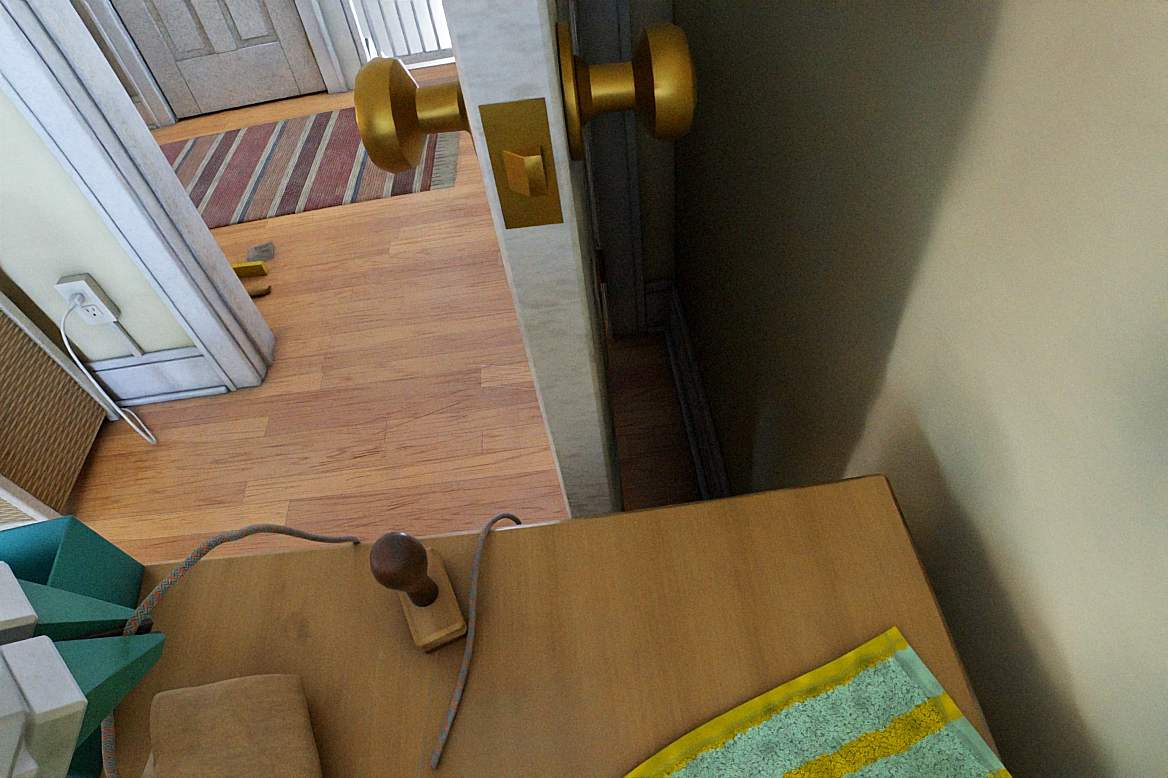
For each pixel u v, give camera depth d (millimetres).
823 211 483
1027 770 288
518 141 239
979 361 303
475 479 1251
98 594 292
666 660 288
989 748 245
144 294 1236
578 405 363
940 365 341
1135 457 209
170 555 1177
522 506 1206
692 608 303
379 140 269
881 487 336
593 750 265
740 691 276
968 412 318
